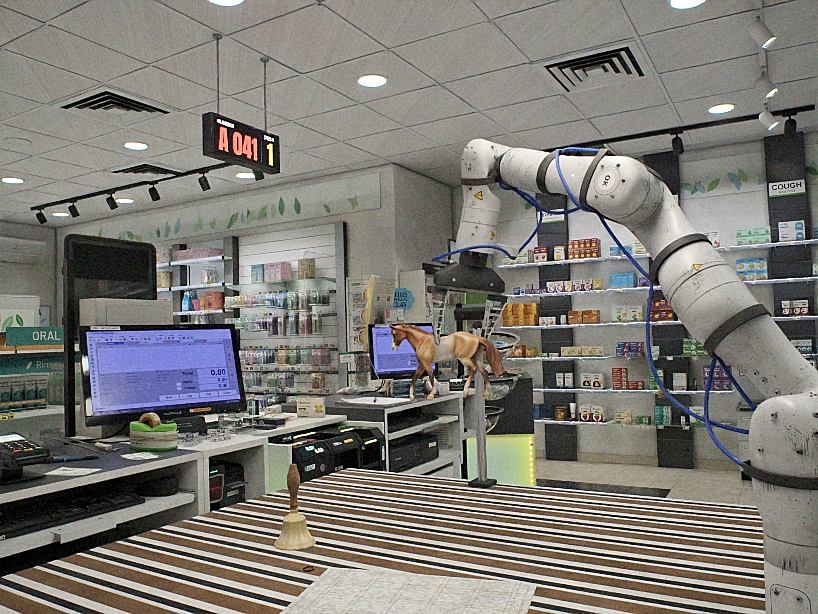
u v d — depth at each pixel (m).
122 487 1.740
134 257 2.274
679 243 0.870
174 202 7.487
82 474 1.408
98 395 1.872
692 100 4.585
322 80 4.049
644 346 6.056
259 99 4.334
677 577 1.048
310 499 1.644
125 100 4.205
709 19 3.428
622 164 0.926
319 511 1.528
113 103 4.288
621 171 0.923
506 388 3.562
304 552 1.237
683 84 4.280
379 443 2.433
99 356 1.911
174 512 1.702
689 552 1.163
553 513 1.449
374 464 2.442
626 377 5.918
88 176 6.156
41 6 3.013
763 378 0.787
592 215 6.331
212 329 2.164
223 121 3.356
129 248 2.258
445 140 5.403
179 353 2.065
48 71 3.746
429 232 6.618
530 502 1.550
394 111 4.661
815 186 5.387
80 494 1.564
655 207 0.950
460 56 3.759
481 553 1.201
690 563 1.108
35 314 7.818
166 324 2.206
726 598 0.958
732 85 4.316
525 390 3.920
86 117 4.538
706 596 0.969
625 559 1.141
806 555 0.680
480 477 1.742
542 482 5.455
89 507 1.455
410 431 2.682
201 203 7.330
